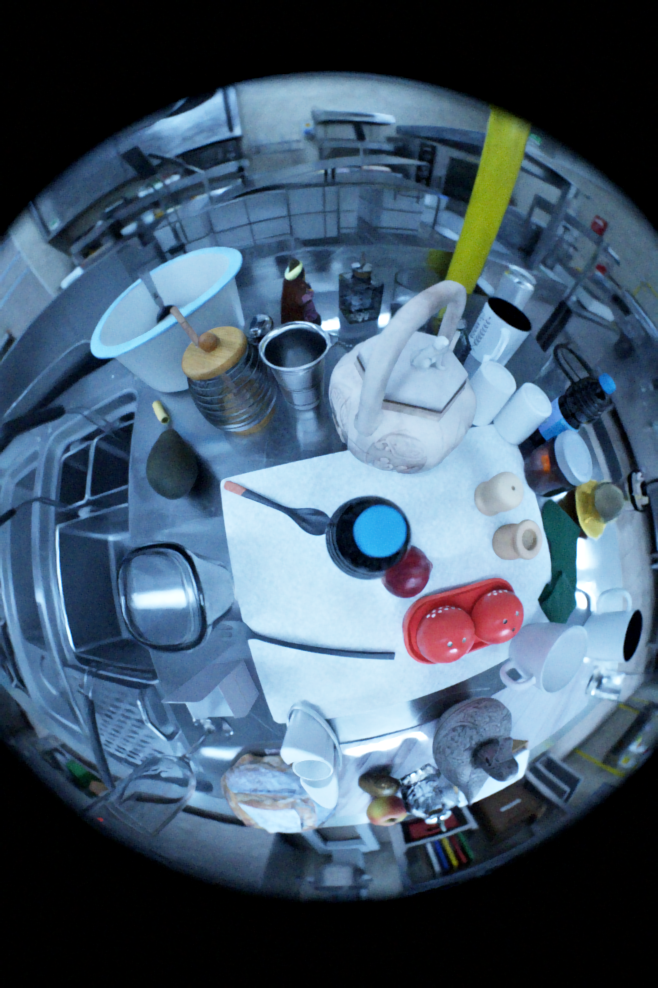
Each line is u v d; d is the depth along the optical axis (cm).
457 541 27.7
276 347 25.9
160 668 23.7
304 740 16.4
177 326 22.2
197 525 28.9
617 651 14.0
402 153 72.5
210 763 19.3
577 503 27.5
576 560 26.1
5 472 34.0
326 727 20.7
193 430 32.2
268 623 25.7
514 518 28.1
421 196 33.7
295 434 31.6
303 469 30.1
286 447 31.2
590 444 31.2
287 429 31.8
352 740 21.5
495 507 24.9
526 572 26.2
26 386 31.2
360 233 40.2
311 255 37.6
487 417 29.2
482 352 33.0
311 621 25.7
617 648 14.2
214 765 19.3
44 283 62.6
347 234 40.0
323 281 40.7
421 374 18.4
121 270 24.8
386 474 29.8
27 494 44.0
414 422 19.2
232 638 24.5
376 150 79.0
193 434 32.0
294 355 28.6
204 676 20.2
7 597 25.8
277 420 32.2
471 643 19.2
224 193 32.2
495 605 20.5
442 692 23.0
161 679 24.5
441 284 12.4
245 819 10.8
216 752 20.2
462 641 19.2
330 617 25.8
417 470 23.7
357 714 22.7
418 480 29.6
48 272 60.0
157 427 32.6
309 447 31.1
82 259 92.0
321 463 30.3
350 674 24.0
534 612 24.7
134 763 18.9
